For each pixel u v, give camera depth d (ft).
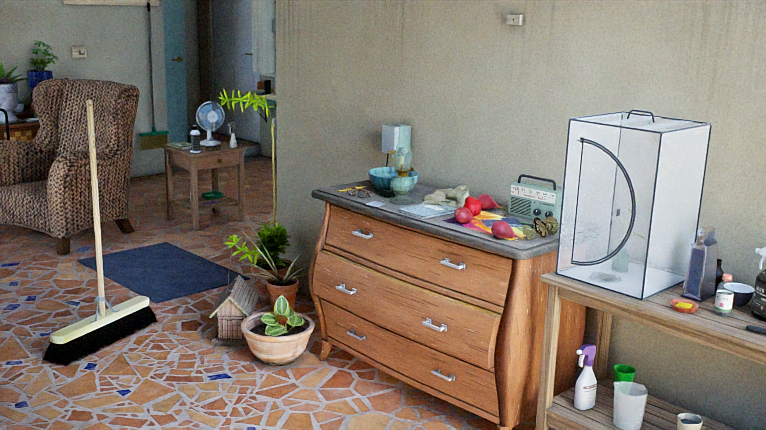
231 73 29.959
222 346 13.345
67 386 11.841
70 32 22.866
